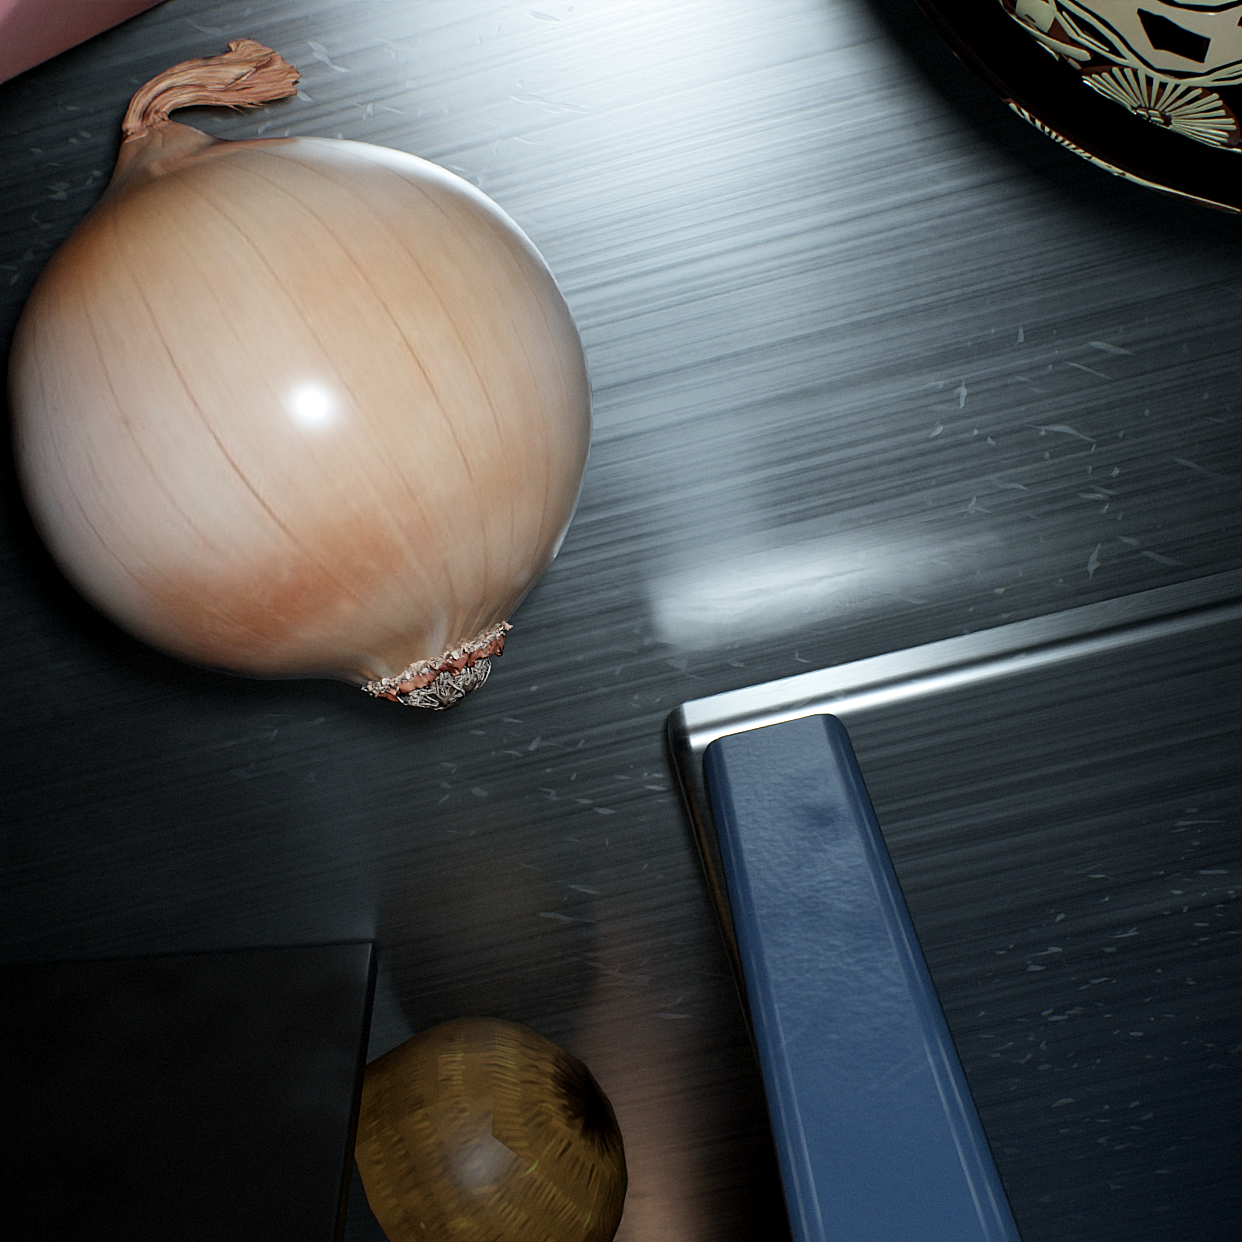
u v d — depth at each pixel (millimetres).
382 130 260
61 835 313
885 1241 175
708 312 274
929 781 283
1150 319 277
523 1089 298
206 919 322
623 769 310
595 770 310
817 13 255
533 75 258
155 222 207
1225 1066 311
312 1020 305
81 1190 271
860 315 275
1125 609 278
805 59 258
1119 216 270
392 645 223
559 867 319
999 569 295
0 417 278
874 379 280
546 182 265
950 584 296
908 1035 202
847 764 259
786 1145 192
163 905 320
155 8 252
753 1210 358
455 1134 290
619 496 287
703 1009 335
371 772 309
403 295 205
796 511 290
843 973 215
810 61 258
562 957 328
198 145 226
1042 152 265
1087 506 291
